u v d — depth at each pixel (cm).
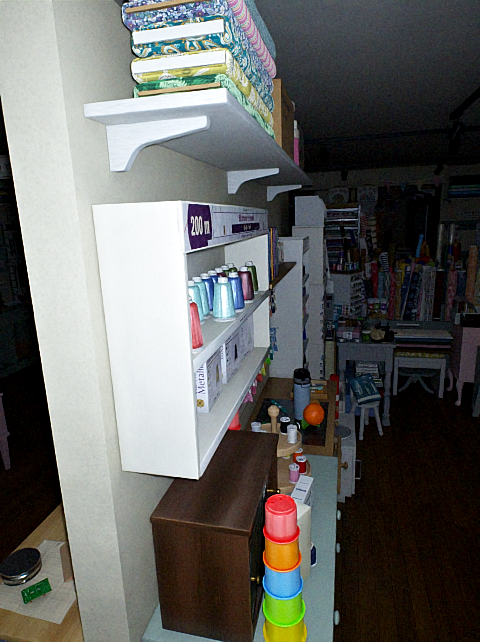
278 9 138.8
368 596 205.3
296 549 90.4
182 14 71.5
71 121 69.8
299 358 257.1
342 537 243.5
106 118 74.2
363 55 181.5
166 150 106.9
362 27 154.4
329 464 163.4
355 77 210.0
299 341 254.6
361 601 202.7
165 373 79.8
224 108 70.5
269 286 160.5
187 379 79.0
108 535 87.5
